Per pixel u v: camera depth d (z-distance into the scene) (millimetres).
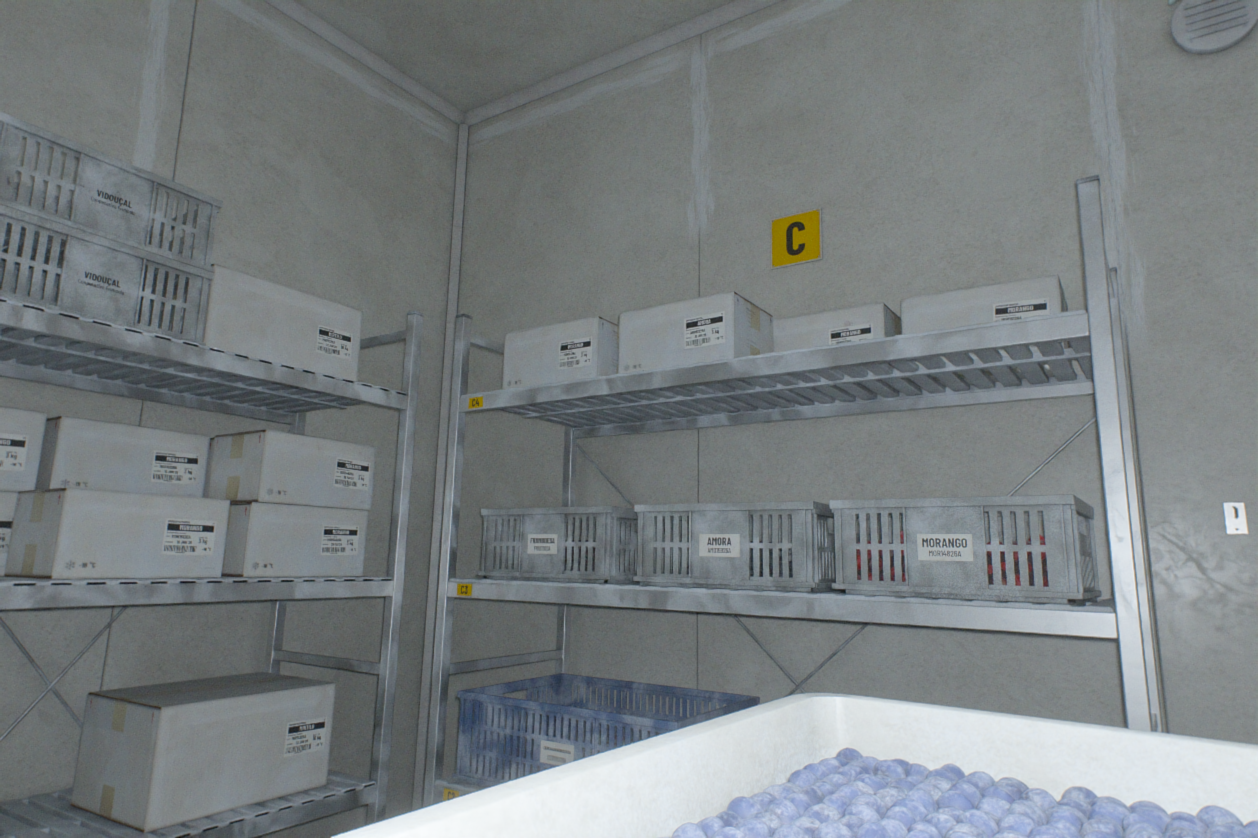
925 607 1316
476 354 2800
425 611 2687
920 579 1371
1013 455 1778
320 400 2067
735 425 2179
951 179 1961
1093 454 1693
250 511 1710
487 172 2929
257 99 2335
